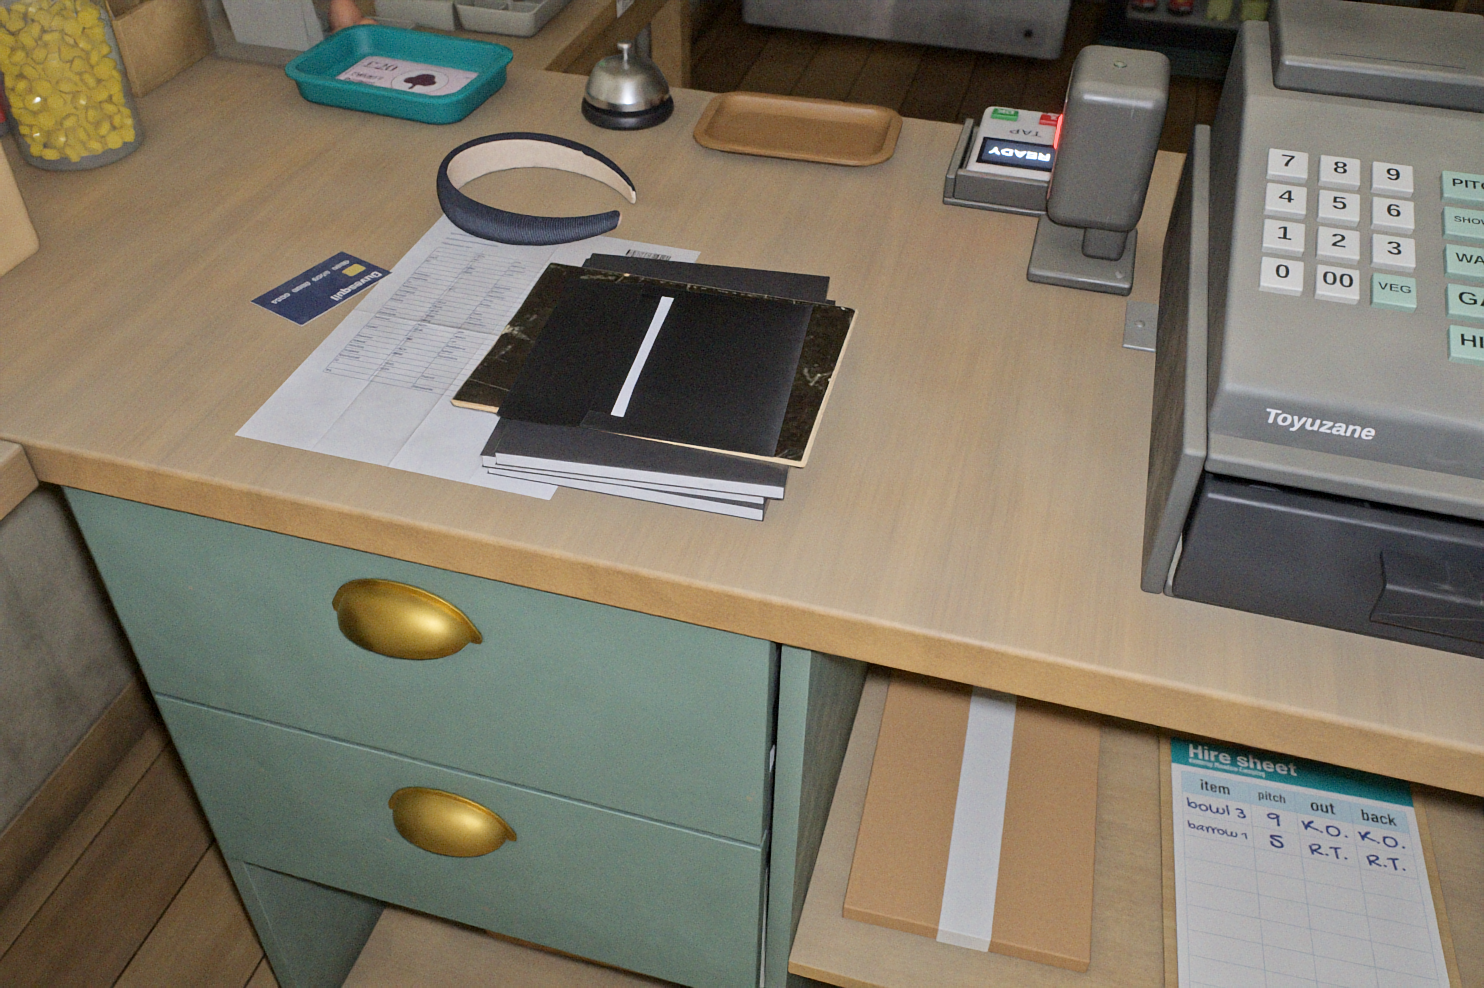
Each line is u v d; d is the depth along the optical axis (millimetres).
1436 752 626
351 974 1400
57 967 1508
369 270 938
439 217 1001
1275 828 1072
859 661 1095
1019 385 840
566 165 1057
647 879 932
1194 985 966
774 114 1138
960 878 1018
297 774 978
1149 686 652
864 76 3468
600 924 994
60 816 1632
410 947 1425
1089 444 793
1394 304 639
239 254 957
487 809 930
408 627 785
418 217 1001
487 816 933
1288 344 633
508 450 740
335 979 1372
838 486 761
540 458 736
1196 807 1087
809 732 826
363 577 799
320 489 755
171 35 1183
